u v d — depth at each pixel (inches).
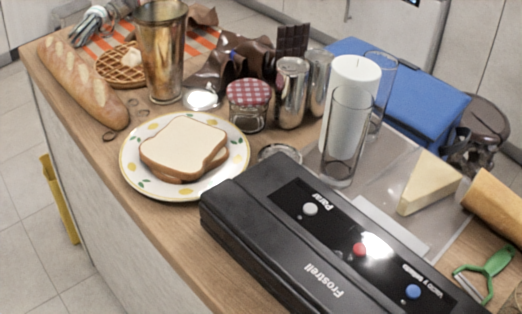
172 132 25.93
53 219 66.31
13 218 65.37
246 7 133.28
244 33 118.68
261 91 27.02
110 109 27.31
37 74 32.93
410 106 32.29
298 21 120.30
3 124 84.26
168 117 27.97
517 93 75.70
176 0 27.62
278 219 20.03
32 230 64.05
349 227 19.70
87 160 27.52
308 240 19.11
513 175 81.09
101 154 25.99
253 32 119.45
